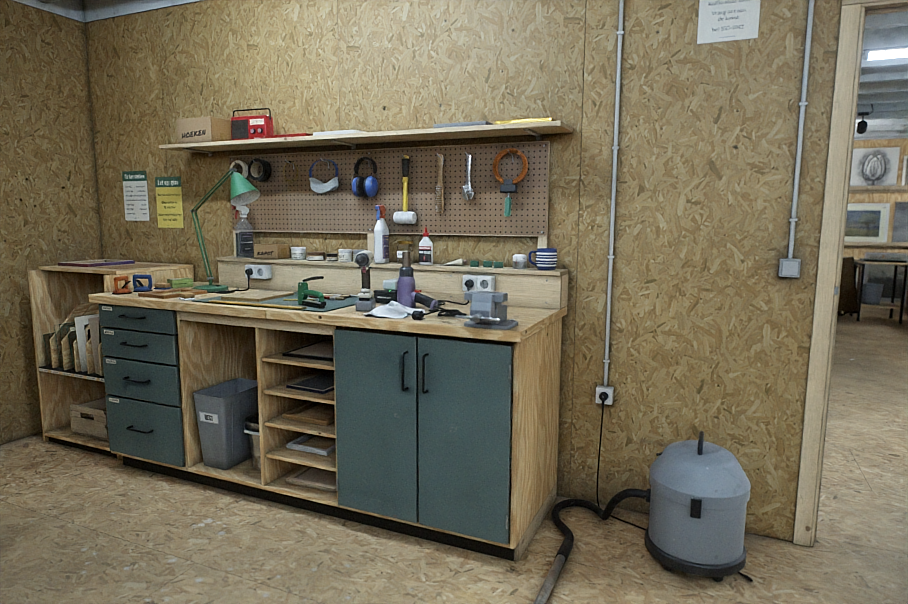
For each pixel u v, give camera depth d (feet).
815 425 7.549
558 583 6.951
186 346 9.130
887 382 15.642
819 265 7.314
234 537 7.906
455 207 9.119
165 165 11.553
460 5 8.773
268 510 8.638
